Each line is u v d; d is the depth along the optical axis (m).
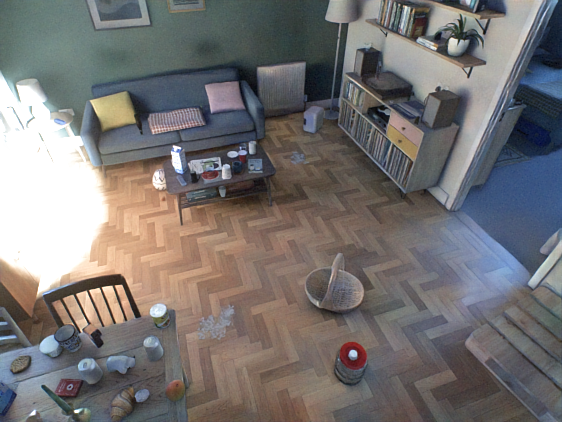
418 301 2.643
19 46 3.586
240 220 3.339
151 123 3.772
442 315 2.552
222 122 3.950
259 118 3.946
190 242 3.126
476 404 2.098
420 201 3.529
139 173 3.942
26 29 3.515
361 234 3.183
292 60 4.564
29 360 1.559
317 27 4.391
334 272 2.380
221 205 3.508
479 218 3.331
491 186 3.705
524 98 4.202
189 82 4.127
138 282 2.799
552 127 3.986
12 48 3.579
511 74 2.538
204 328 2.490
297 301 2.652
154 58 4.045
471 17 2.755
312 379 2.217
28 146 2.879
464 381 2.199
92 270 2.896
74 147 4.382
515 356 2.175
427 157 3.195
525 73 4.582
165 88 4.085
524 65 2.489
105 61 3.911
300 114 5.016
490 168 3.472
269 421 2.038
